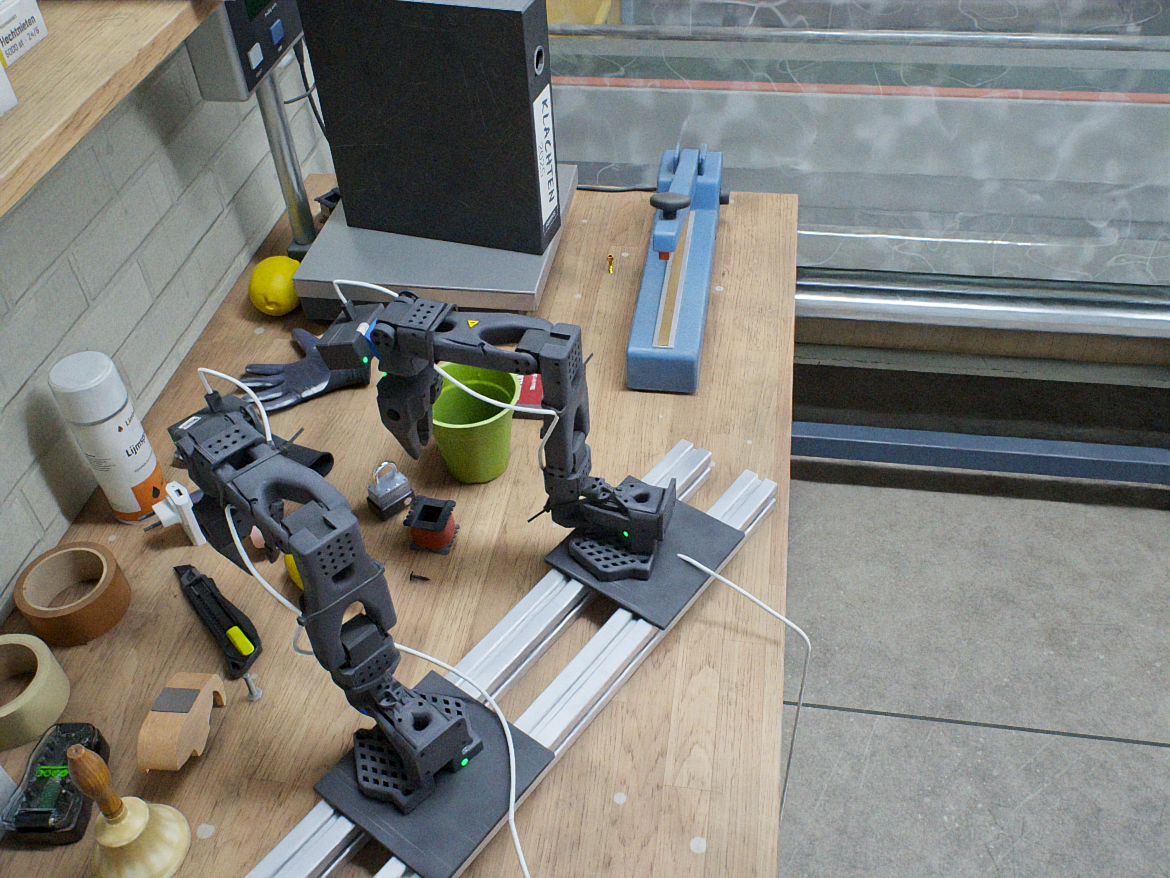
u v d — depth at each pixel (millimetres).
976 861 1771
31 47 835
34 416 1132
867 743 1937
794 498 2385
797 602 2175
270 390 1334
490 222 1377
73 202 1169
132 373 1307
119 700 1031
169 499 1138
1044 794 1851
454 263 1383
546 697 966
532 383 1326
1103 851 1774
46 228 1128
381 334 960
